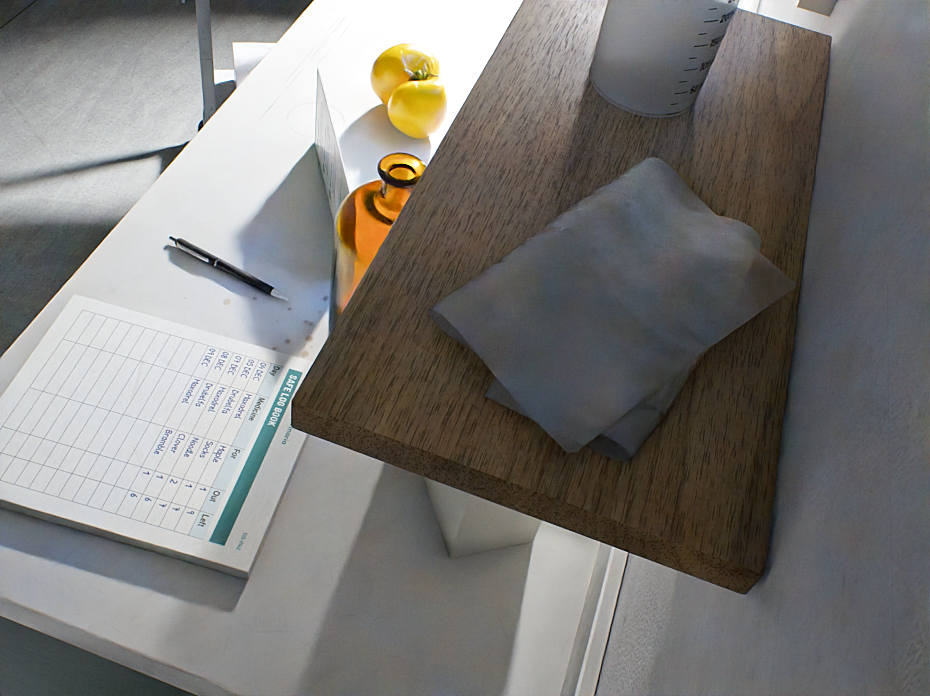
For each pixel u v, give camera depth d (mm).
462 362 405
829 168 508
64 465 752
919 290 312
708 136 535
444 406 389
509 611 743
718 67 582
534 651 725
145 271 910
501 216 467
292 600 723
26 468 746
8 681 915
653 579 590
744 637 366
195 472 765
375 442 381
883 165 406
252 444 789
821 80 589
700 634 432
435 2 1287
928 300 301
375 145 1078
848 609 277
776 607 341
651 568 610
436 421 384
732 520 374
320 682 687
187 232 951
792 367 438
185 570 726
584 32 585
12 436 762
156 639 690
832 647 279
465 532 732
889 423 297
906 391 292
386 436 376
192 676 678
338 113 1105
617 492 375
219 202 984
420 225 455
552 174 494
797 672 299
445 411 388
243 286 916
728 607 403
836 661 273
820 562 314
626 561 723
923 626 229
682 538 366
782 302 457
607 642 678
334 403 382
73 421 778
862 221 408
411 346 407
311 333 891
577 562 779
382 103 1129
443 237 452
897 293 332
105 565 720
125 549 730
